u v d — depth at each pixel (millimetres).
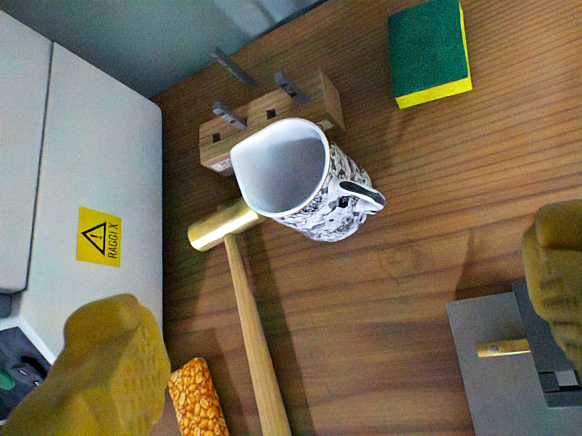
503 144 311
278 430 327
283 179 369
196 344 412
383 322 324
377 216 348
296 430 338
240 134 396
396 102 365
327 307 351
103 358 83
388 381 311
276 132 324
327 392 333
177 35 479
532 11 324
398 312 320
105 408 72
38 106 366
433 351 301
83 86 415
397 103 364
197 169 472
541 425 239
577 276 69
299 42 440
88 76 424
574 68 299
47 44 391
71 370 86
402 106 357
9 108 342
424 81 330
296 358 354
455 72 319
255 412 361
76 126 395
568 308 68
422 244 323
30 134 352
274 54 454
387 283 330
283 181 370
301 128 318
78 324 93
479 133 322
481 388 258
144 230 435
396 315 320
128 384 79
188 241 451
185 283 439
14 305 314
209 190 454
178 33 476
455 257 309
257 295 389
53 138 370
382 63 382
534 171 296
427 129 344
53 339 324
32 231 334
